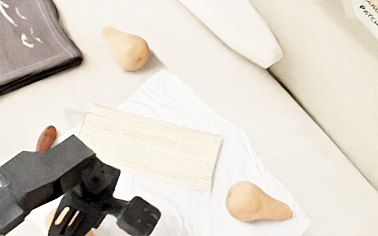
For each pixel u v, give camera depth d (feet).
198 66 3.709
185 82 3.627
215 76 3.689
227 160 3.385
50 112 3.359
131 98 3.494
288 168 3.425
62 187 2.281
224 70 3.726
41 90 3.427
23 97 3.381
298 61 3.576
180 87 3.590
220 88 3.647
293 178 3.395
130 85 3.549
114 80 3.550
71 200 2.624
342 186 3.419
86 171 2.322
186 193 3.233
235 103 3.606
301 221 3.251
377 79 3.079
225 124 3.507
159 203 3.175
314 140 3.559
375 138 3.323
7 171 2.213
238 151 3.429
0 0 3.584
